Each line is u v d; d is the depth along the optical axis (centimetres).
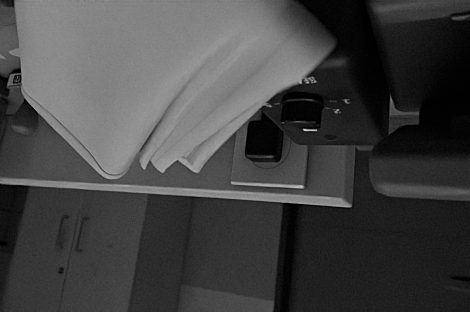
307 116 24.8
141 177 52.5
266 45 13.4
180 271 242.0
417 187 18.9
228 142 48.3
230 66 16.1
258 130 43.1
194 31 14.1
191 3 13.6
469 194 18.1
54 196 244.0
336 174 41.8
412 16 21.0
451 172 18.2
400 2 20.5
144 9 15.2
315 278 221.2
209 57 14.9
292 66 13.3
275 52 13.3
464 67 25.1
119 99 20.8
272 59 13.6
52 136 61.6
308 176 43.0
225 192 47.0
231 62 15.1
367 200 219.9
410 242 206.2
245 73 15.4
